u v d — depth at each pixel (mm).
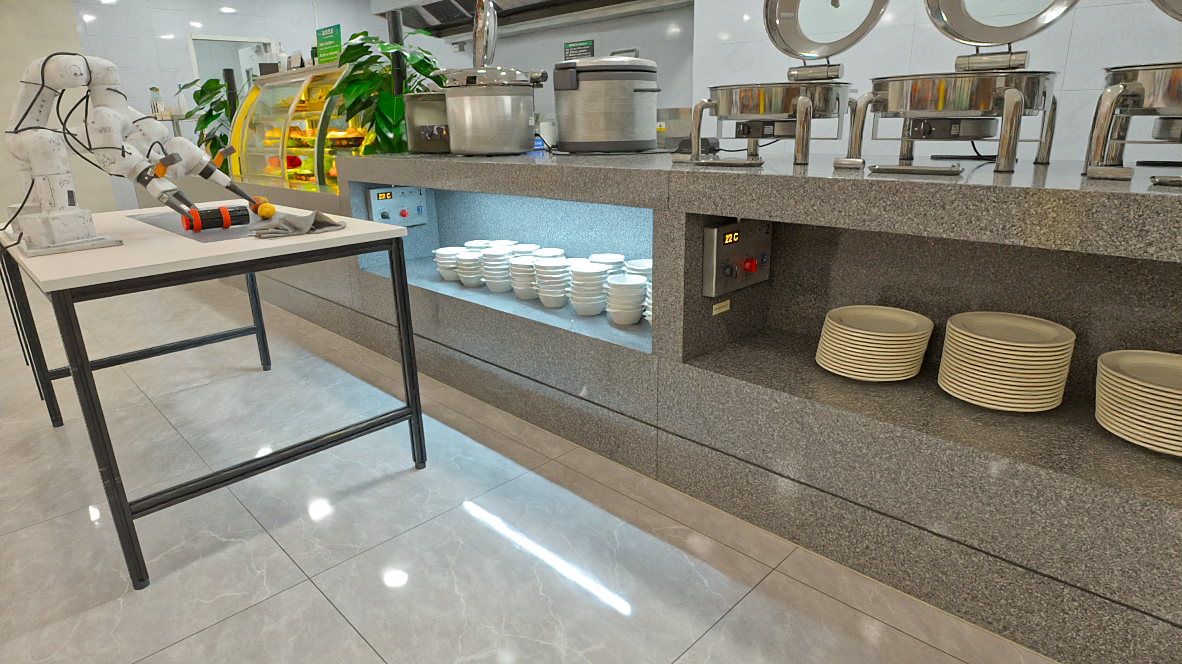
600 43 6371
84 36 6417
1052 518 1219
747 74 3460
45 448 2245
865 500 1488
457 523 1781
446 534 1733
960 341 1456
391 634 1392
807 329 1990
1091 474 1183
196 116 5519
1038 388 1378
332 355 3120
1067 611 1236
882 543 1482
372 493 1935
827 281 1908
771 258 2021
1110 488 1140
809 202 1419
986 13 2644
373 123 3594
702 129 3736
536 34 6959
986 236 1191
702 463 1816
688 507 1831
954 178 1299
